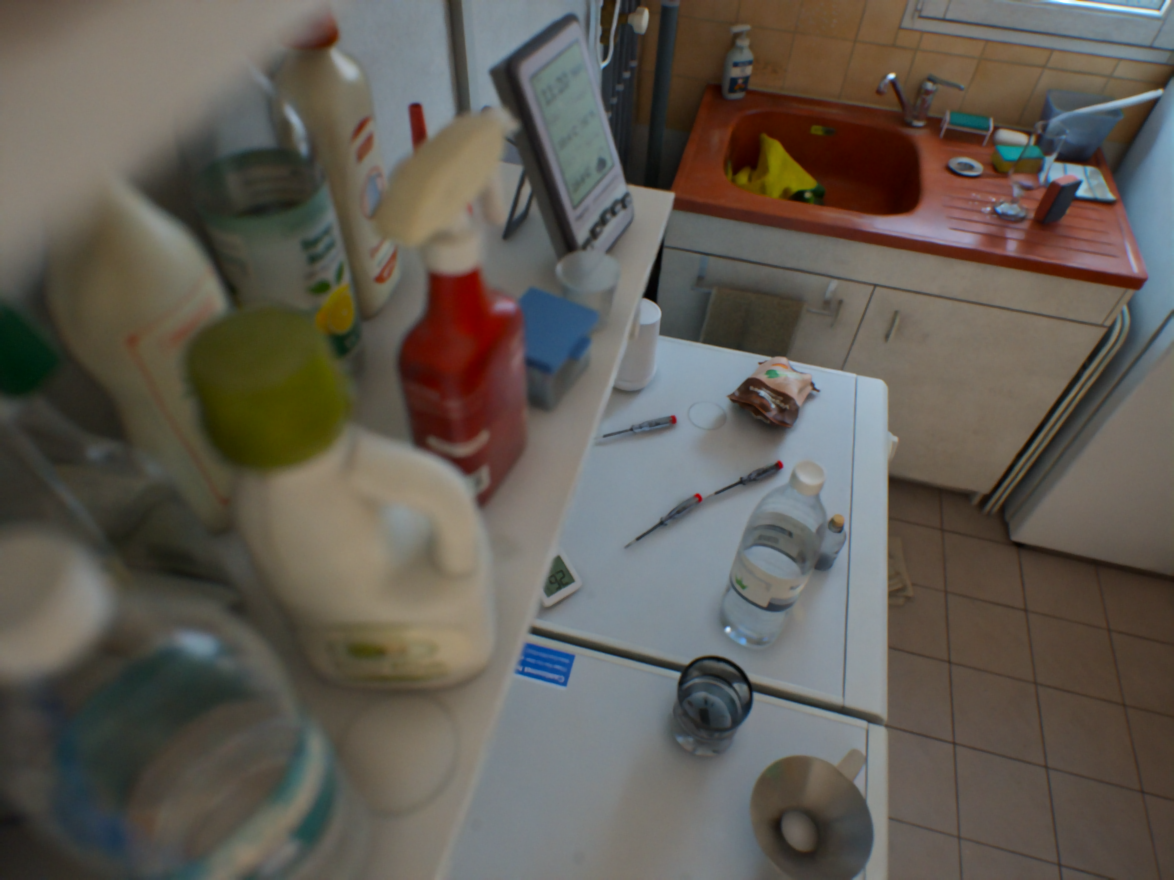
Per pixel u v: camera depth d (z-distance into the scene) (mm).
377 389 600
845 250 1689
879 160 1999
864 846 778
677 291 1886
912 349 1837
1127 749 1758
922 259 1658
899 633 1929
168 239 389
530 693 926
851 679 952
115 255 366
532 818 834
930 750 1740
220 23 109
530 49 585
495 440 495
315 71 511
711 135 1878
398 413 584
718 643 977
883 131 1955
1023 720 1794
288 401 276
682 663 957
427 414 453
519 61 575
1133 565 2024
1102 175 1817
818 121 1986
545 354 554
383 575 366
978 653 1901
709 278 1834
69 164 90
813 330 1869
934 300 1724
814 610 1013
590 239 671
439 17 850
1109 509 1899
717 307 1819
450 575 384
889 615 1961
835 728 911
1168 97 1751
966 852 1604
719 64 2022
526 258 718
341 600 362
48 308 440
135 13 95
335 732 427
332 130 526
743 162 2067
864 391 1286
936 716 1792
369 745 423
